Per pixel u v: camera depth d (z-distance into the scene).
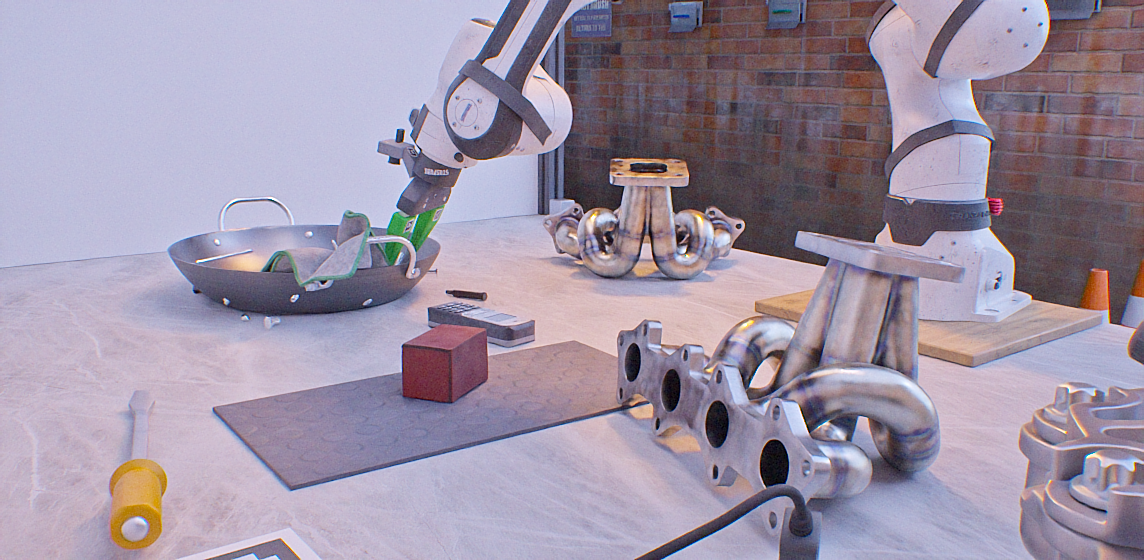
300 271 1.107
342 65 1.711
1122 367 1.012
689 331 1.132
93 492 0.686
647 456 0.763
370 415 0.834
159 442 0.779
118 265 1.466
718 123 4.967
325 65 1.692
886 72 1.170
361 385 0.912
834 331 0.739
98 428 0.808
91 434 0.794
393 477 0.718
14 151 1.420
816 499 0.689
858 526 0.649
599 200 5.778
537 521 0.651
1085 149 3.588
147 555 0.599
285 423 0.813
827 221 4.526
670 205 1.374
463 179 1.911
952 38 1.045
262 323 1.145
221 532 0.630
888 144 4.222
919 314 1.143
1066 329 1.126
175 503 0.671
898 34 1.141
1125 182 3.496
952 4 1.034
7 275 1.388
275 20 1.623
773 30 4.618
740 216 4.936
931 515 0.667
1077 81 3.577
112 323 1.137
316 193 1.725
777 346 0.815
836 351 0.733
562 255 1.589
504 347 1.058
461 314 1.101
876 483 0.718
